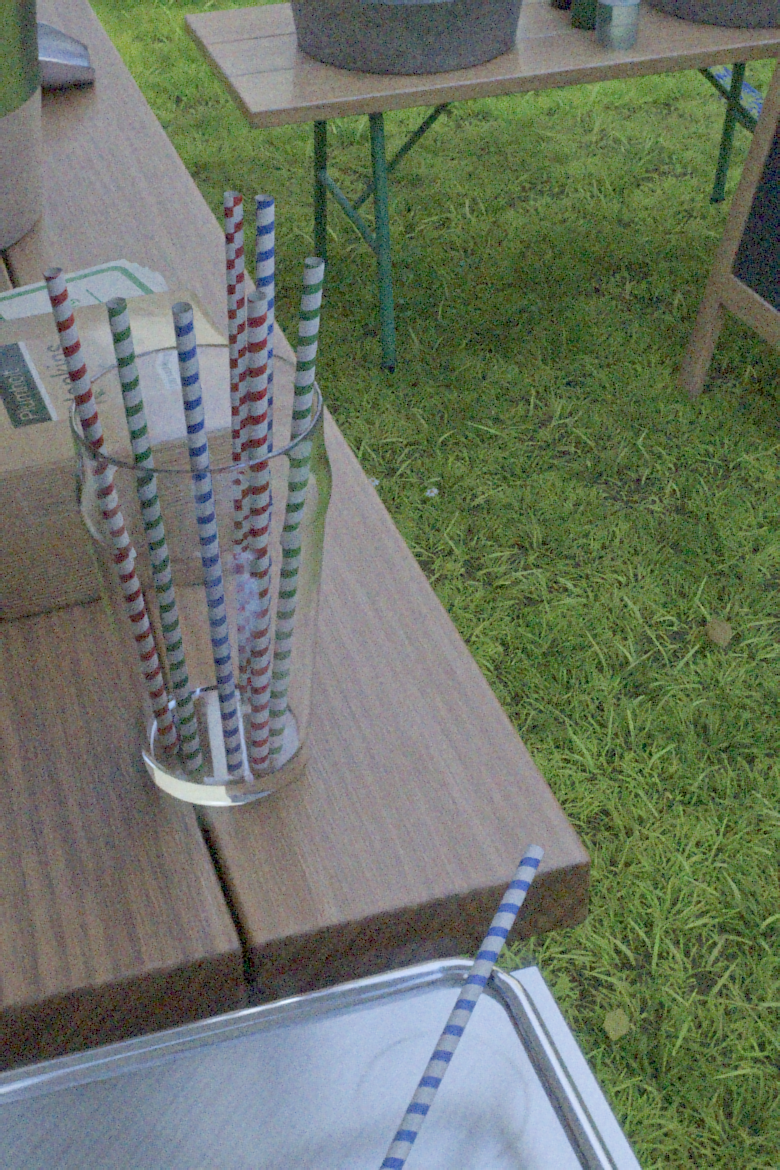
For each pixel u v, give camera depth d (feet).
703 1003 5.872
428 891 2.020
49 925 1.987
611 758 6.835
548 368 9.167
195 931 1.977
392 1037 1.937
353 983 1.830
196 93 12.213
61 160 3.683
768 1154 5.402
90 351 2.526
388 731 2.241
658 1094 5.561
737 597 7.559
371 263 10.117
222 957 1.958
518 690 7.095
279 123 8.189
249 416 1.809
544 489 8.331
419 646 2.377
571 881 2.068
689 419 8.749
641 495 8.279
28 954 1.953
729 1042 5.700
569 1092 1.716
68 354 1.817
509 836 2.089
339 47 8.447
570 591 7.672
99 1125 1.850
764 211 8.316
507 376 9.060
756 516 8.048
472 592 7.697
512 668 7.263
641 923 6.087
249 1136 1.837
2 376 2.472
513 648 7.372
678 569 7.683
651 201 10.707
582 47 8.705
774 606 7.582
